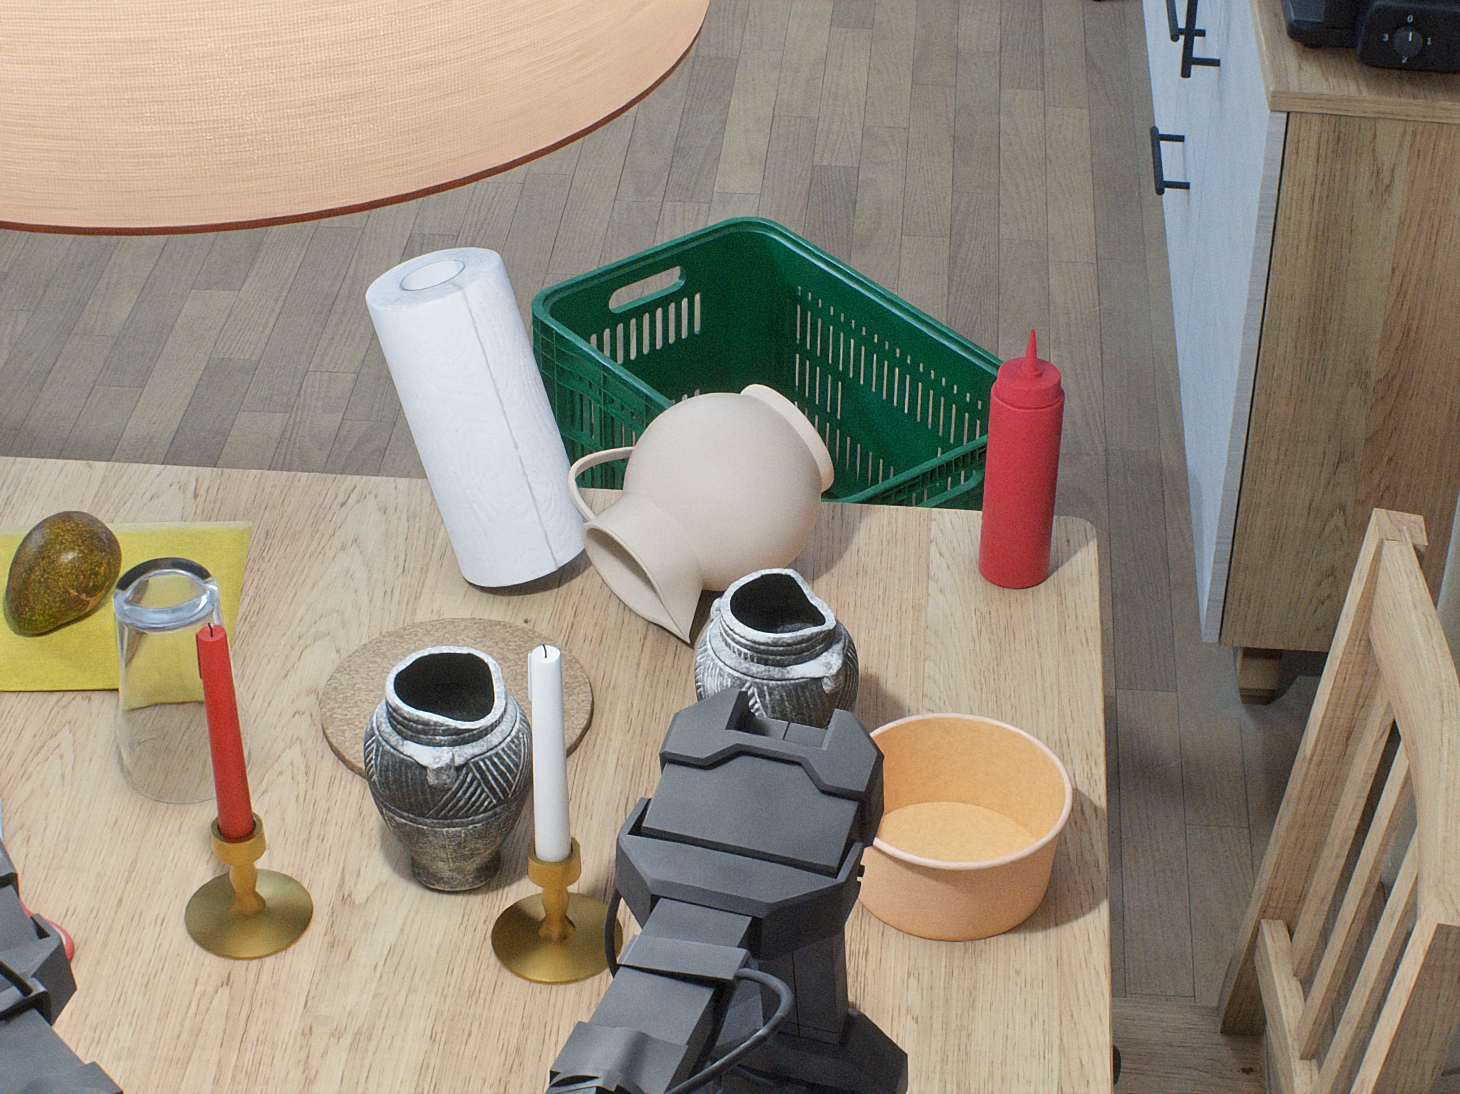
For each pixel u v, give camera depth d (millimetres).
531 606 2043
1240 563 2950
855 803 1215
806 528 2010
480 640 1993
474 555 2027
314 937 1759
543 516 2014
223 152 990
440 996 1719
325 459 3516
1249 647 3086
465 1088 1656
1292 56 2679
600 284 3300
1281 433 2850
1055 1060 1681
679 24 1110
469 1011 1709
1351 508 2897
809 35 4532
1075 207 4074
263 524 2122
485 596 2052
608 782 1886
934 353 3218
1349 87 2627
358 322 3785
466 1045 1685
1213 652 3220
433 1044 1685
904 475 2962
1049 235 4004
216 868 1809
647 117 4285
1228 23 3045
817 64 4445
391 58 991
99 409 3606
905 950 1758
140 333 3760
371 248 3949
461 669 1762
